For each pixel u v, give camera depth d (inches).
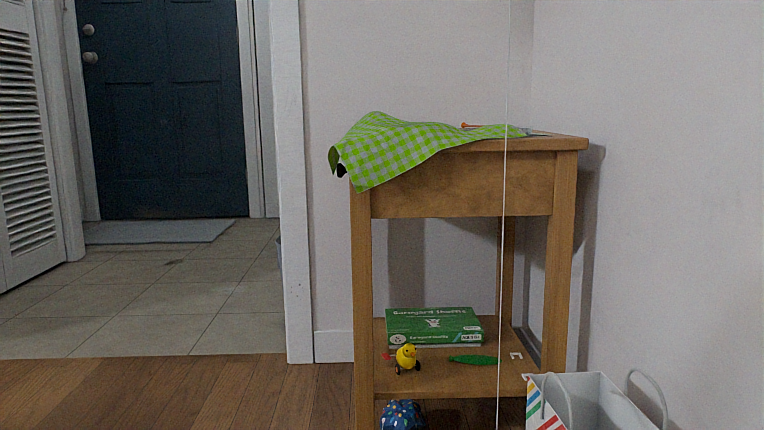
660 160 28.94
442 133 34.85
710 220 24.81
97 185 127.82
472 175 35.78
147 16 120.62
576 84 40.30
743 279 22.69
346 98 51.22
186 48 122.11
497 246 52.30
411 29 50.10
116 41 121.49
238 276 85.36
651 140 29.82
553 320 37.60
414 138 34.46
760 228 21.65
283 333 63.74
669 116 28.00
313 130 51.75
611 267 35.06
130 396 50.36
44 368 56.06
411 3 49.65
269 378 53.27
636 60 31.30
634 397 32.32
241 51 121.87
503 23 50.17
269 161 127.54
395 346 46.08
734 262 23.23
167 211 129.41
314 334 55.54
